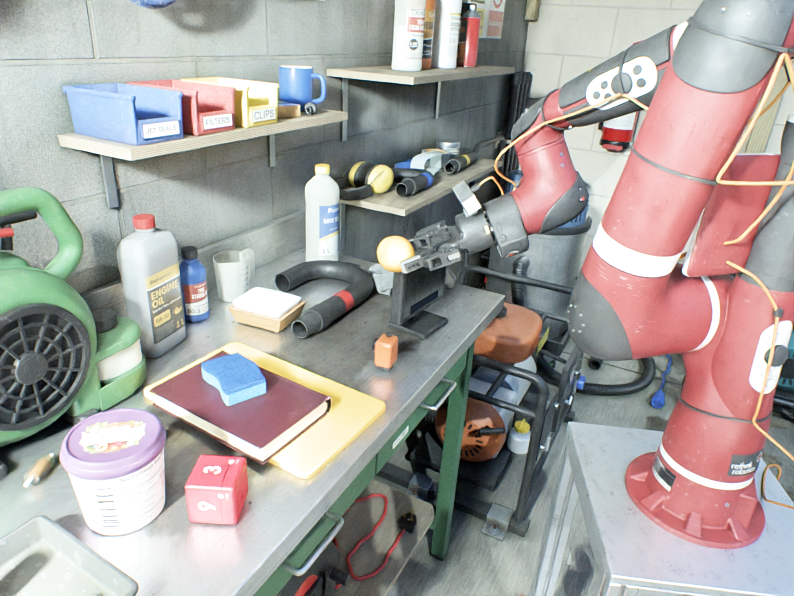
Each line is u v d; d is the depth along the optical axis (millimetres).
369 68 1647
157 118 922
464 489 2004
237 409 866
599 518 908
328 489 785
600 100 858
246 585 652
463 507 1902
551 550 1225
